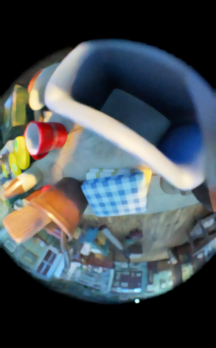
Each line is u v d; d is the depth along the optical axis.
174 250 1.712
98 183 0.193
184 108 0.079
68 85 0.065
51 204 0.147
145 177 0.179
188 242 1.641
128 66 0.061
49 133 0.147
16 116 0.114
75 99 0.091
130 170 0.208
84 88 0.088
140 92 0.116
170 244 1.700
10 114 0.095
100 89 0.113
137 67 0.057
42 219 0.119
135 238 1.357
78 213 0.196
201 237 1.493
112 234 1.556
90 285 1.844
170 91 0.068
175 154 0.109
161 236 1.519
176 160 0.101
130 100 0.150
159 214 1.235
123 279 2.171
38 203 0.129
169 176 0.068
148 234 1.523
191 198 0.214
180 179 0.071
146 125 0.167
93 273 2.667
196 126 0.076
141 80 0.081
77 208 0.197
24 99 0.118
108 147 0.207
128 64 0.057
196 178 0.064
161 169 0.068
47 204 0.139
